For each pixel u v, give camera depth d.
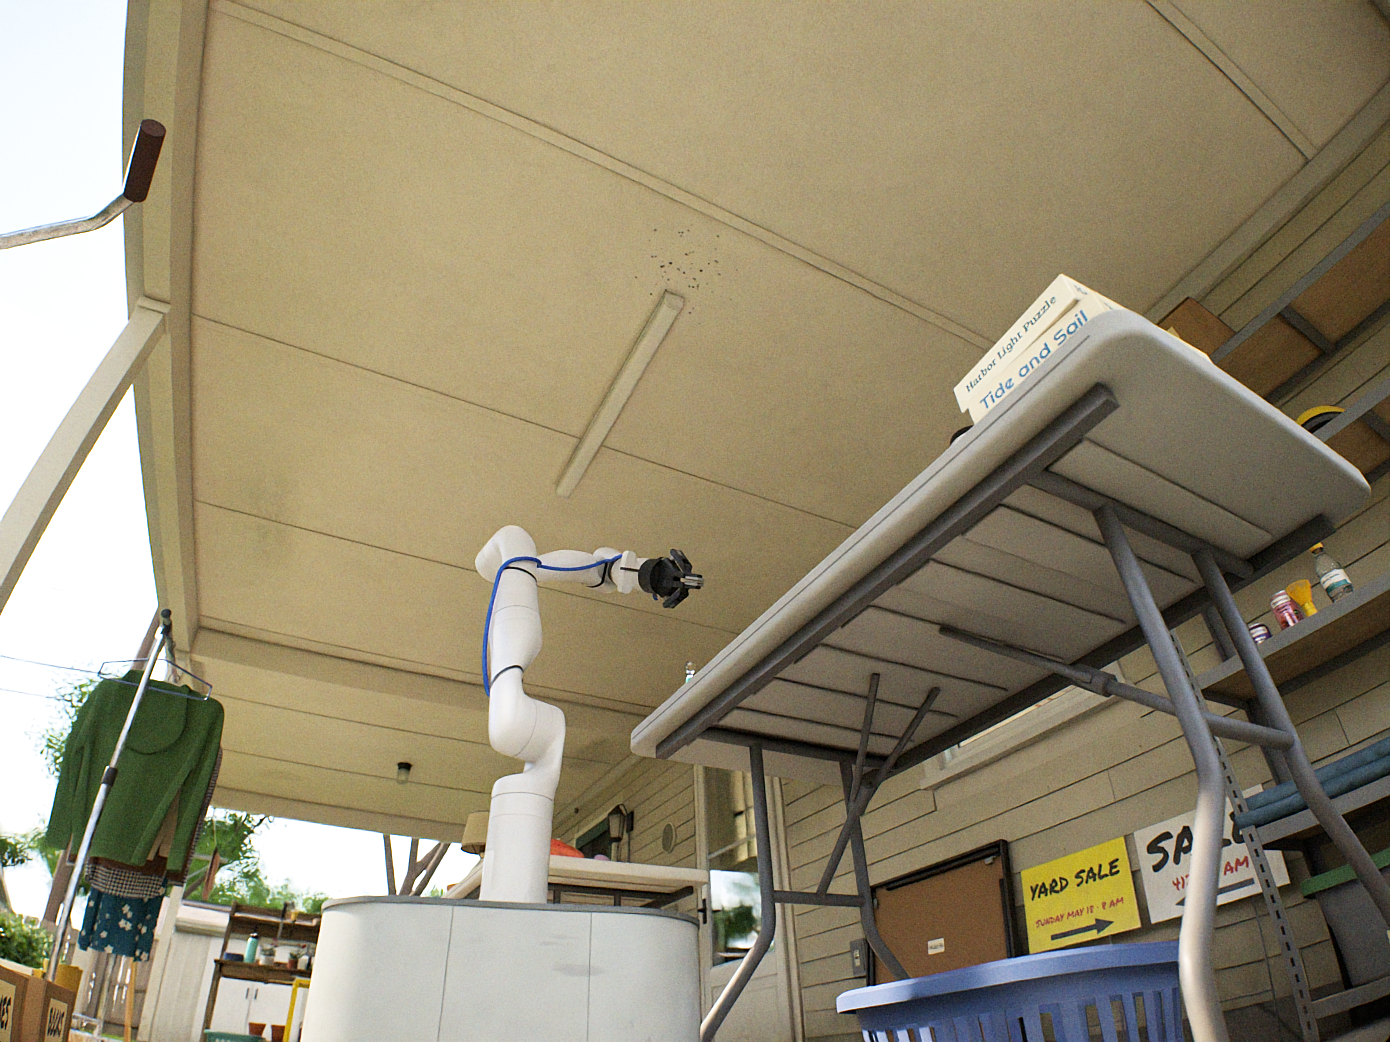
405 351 2.850
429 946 0.744
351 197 2.340
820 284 2.673
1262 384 2.215
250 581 4.063
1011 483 0.836
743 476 3.488
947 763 3.151
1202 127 2.195
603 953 0.785
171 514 3.282
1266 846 1.710
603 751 6.175
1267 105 2.113
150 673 2.529
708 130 2.224
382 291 2.632
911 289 2.698
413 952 0.736
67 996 1.638
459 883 2.582
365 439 3.219
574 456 3.304
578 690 5.245
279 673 4.542
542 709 1.135
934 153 2.291
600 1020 0.743
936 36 2.009
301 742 5.927
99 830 2.449
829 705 1.344
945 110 2.181
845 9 1.953
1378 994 1.270
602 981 0.767
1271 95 2.093
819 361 2.955
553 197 2.380
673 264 2.591
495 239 2.490
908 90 2.134
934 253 2.581
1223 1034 0.476
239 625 4.424
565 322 2.771
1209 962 0.511
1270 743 0.766
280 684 5.083
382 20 1.924
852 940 3.297
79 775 2.519
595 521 3.725
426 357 2.877
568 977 0.761
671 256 2.566
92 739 2.600
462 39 1.982
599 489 3.532
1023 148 2.274
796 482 3.534
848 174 2.346
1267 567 0.999
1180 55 2.019
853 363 2.968
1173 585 1.060
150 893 2.774
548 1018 0.732
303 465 3.335
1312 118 2.139
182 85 1.881
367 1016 0.695
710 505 3.652
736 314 2.766
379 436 3.208
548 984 0.752
